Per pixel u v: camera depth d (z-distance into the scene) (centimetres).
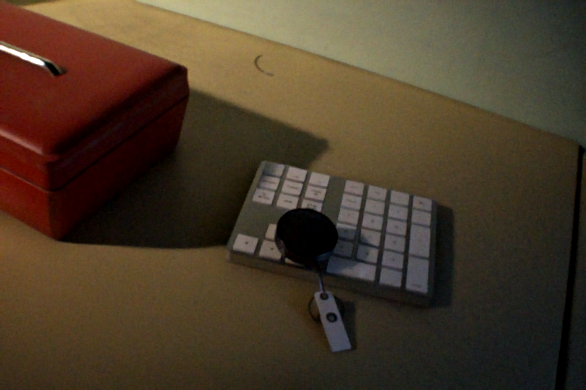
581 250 53.9
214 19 78.6
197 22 77.9
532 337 45.3
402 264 47.8
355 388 40.0
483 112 70.5
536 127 70.2
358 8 70.9
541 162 64.2
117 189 50.4
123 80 49.0
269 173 54.2
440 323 45.3
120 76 49.4
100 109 45.5
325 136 62.0
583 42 63.1
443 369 42.1
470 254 51.6
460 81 70.9
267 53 73.8
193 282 45.1
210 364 39.9
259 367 40.3
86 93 46.8
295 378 40.0
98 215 49.0
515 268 51.0
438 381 41.2
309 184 54.1
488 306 47.2
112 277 44.3
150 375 38.6
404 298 46.0
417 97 70.8
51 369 37.7
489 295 48.1
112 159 47.3
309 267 46.2
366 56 73.7
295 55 74.4
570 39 63.5
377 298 46.4
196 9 78.8
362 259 47.7
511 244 53.3
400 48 71.6
